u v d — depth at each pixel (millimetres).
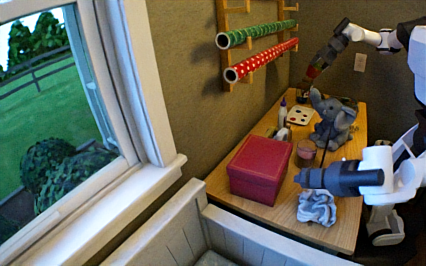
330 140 796
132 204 475
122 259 415
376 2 848
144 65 436
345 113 751
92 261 427
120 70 452
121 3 348
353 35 772
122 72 450
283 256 502
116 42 409
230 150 921
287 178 732
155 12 429
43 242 356
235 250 694
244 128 987
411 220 807
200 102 660
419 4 692
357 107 1066
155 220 514
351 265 420
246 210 636
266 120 1093
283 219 589
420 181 302
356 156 775
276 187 571
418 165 313
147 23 408
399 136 1115
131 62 419
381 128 1180
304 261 464
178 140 616
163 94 523
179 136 616
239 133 955
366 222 812
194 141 684
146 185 522
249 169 611
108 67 440
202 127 702
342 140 801
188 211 603
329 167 456
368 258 861
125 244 451
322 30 1132
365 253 892
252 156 659
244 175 611
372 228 842
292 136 949
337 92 1272
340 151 817
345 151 812
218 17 609
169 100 546
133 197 488
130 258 420
